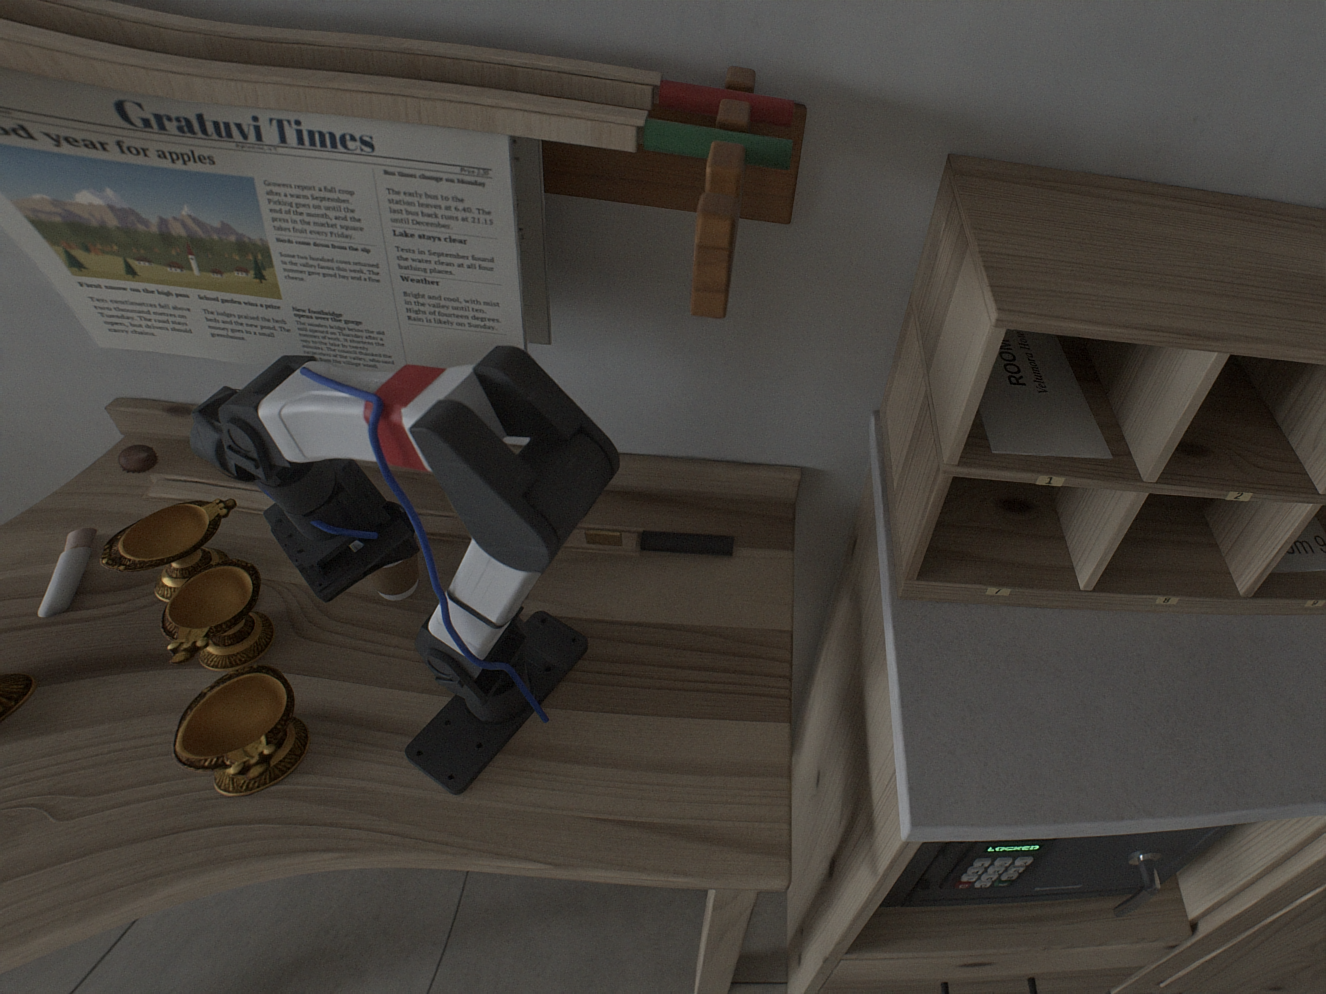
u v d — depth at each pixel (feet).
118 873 2.066
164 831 2.112
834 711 3.470
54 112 1.806
